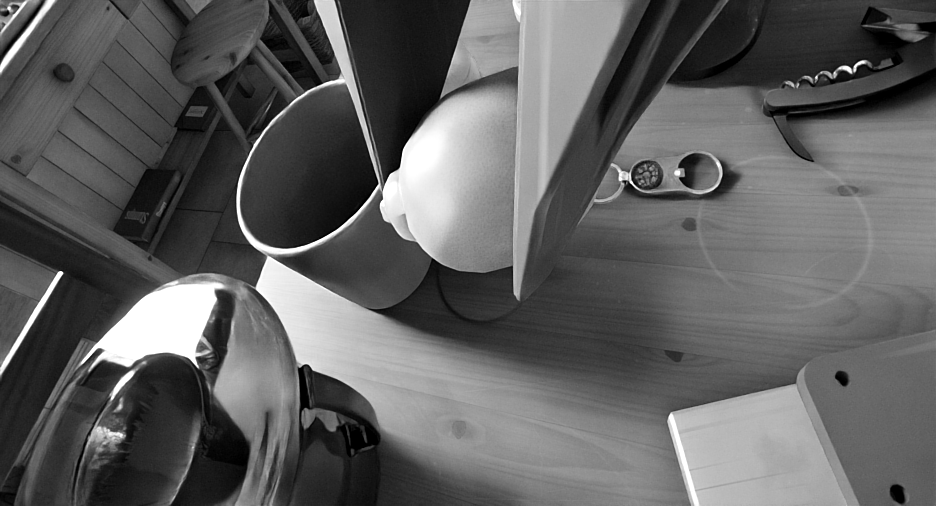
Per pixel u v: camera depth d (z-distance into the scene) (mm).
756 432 203
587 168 102
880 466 178
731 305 241
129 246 1064
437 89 142
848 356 195
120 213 1482
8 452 456
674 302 251
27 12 876
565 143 75
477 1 414
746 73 295
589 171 104
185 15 1560
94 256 500
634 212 281
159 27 1557
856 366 193
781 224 250
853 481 178
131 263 1070
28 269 1268
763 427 203
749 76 293
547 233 101
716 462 204
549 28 67
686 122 295
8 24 854
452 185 112
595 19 60
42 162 1282
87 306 510
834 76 270
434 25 133
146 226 1368
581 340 259
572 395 249
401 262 271
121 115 1465
